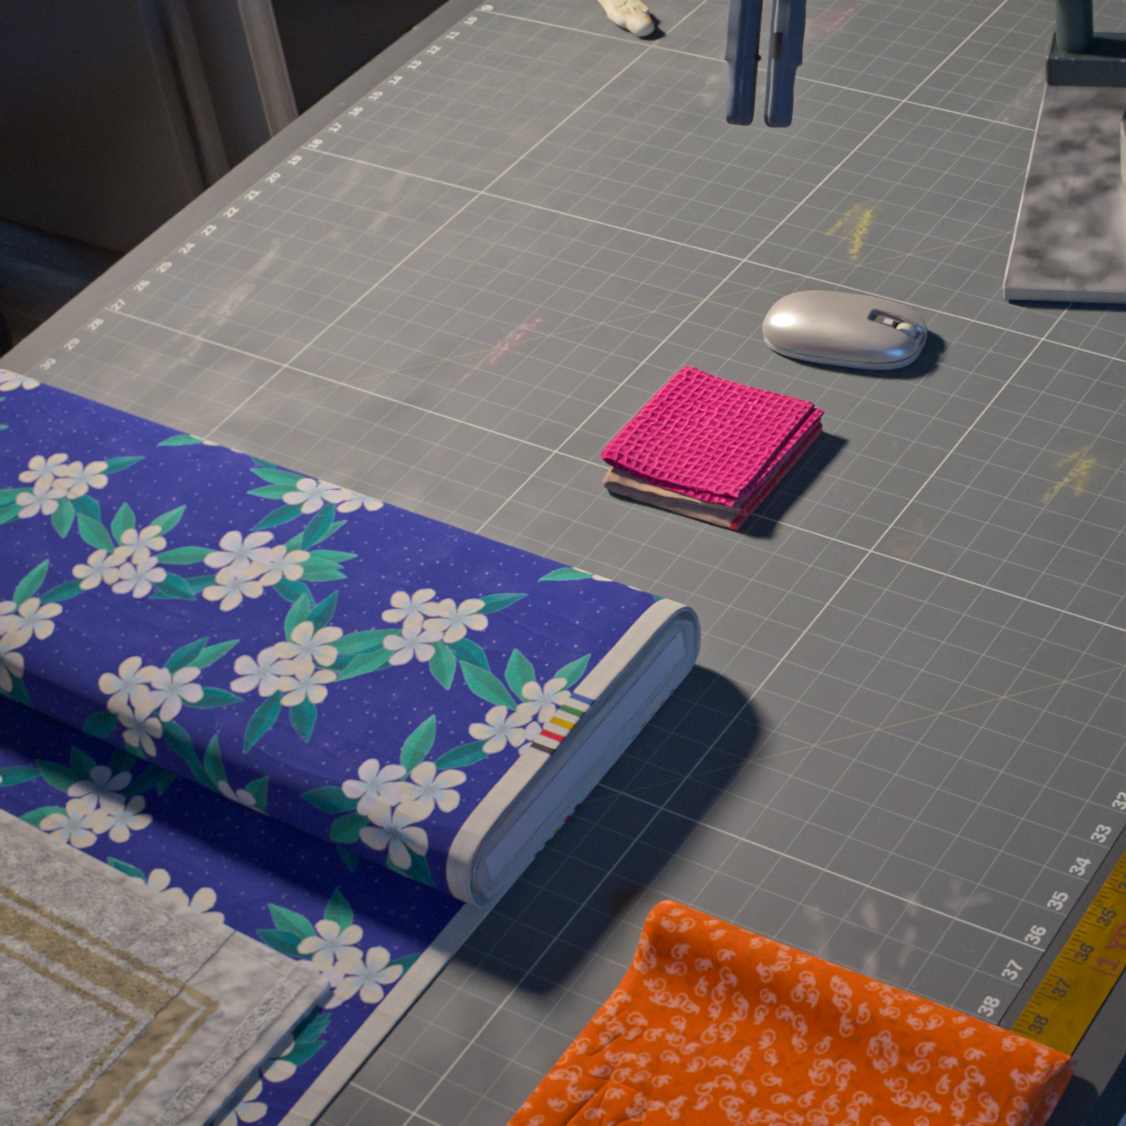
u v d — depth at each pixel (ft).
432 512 4.978
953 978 3.989
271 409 5.281
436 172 5.971
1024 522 4.839
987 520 4.850
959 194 5.736
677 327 5.406
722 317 5.424
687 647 4.532
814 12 6.447
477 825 4.091
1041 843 4.201
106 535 4.717
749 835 4.257
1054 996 3.945
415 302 5.551
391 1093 3.867
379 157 6.046
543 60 6.355
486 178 5.932
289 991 4.017
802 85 6.162
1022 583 4.705
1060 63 5.546
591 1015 3.972
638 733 4.458
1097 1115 3.813
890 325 5.252
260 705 4.336
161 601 4.566
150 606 4.557
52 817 4.372
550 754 4.201
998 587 4.701
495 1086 3.869
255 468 4.857
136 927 4.140
